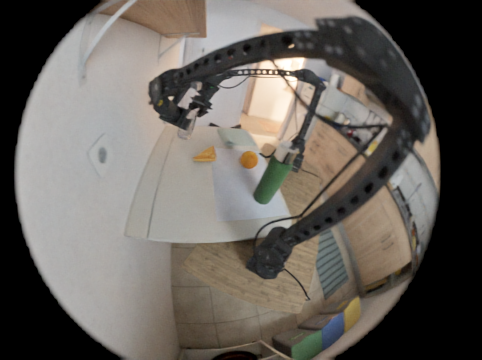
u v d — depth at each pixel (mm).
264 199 464
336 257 960
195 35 409
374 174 85
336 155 1345
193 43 1193
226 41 1231
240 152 708
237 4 728
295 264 372
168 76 228
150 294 354
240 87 1794
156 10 103
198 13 167
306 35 66
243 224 421
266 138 2544
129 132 361
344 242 1098
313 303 618
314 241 443
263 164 667
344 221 1142
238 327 509
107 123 231
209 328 483
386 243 465
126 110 313
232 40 1225
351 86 1017
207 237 370
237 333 462
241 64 129
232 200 483
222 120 2182
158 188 462
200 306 623
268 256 260
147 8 78
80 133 139
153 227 354
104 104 198
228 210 450
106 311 78
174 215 401
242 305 664
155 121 611
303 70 392
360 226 890
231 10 820
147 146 543
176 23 225
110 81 188
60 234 69
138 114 405
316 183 718
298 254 401
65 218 94
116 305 128
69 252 76
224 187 521
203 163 601
